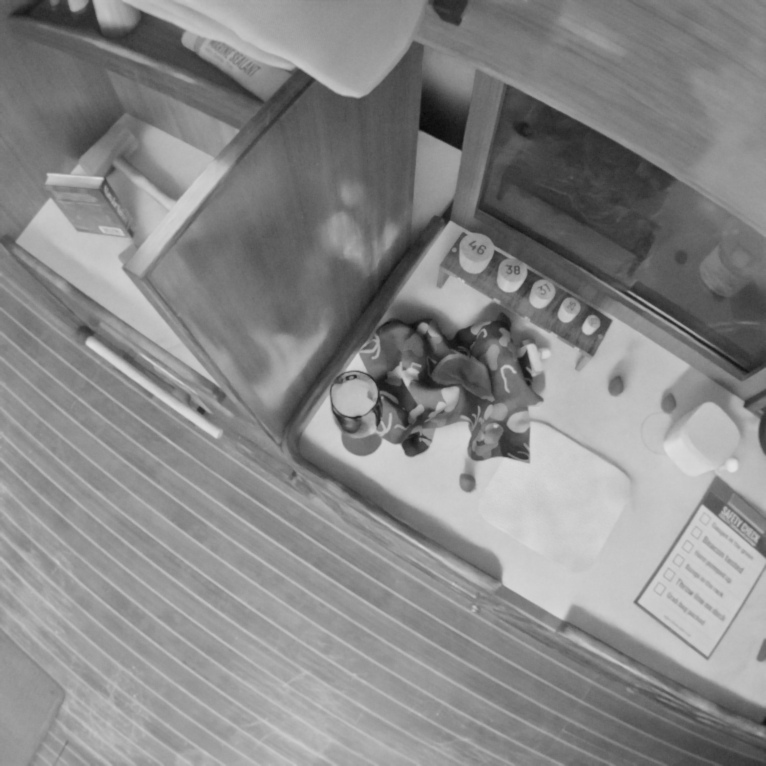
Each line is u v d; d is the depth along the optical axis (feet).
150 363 3.540
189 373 2.924
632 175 2.806
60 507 5.668
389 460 2.902
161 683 5.257
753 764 5.023
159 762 5.030
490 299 3.125
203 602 5.483
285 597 5.520
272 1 0.596
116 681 5.236
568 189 3.181
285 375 2.500
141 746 5.066
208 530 5.663
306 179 1.699
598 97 1.144
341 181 1.921
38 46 2.514
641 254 3.090
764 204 1.120
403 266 3.048
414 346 2.887
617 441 2.945
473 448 2.855
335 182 1.885
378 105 1.826
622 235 3.116
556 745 5.180
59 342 6.122
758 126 0.757
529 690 5.328
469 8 0.979
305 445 2.912
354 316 2.933
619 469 2.909
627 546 2.811
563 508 2.842
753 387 2.850
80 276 3.194
